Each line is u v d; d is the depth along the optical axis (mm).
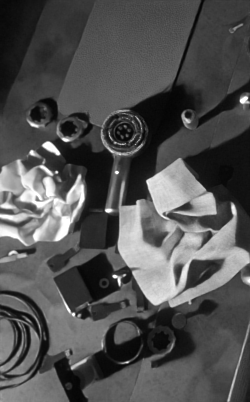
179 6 884
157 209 766
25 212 790
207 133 849
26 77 860
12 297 797
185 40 873
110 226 819
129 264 796
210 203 776
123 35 873
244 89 864
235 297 803
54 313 794
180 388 778
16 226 799
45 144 824
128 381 778
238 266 810
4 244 811
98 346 787
